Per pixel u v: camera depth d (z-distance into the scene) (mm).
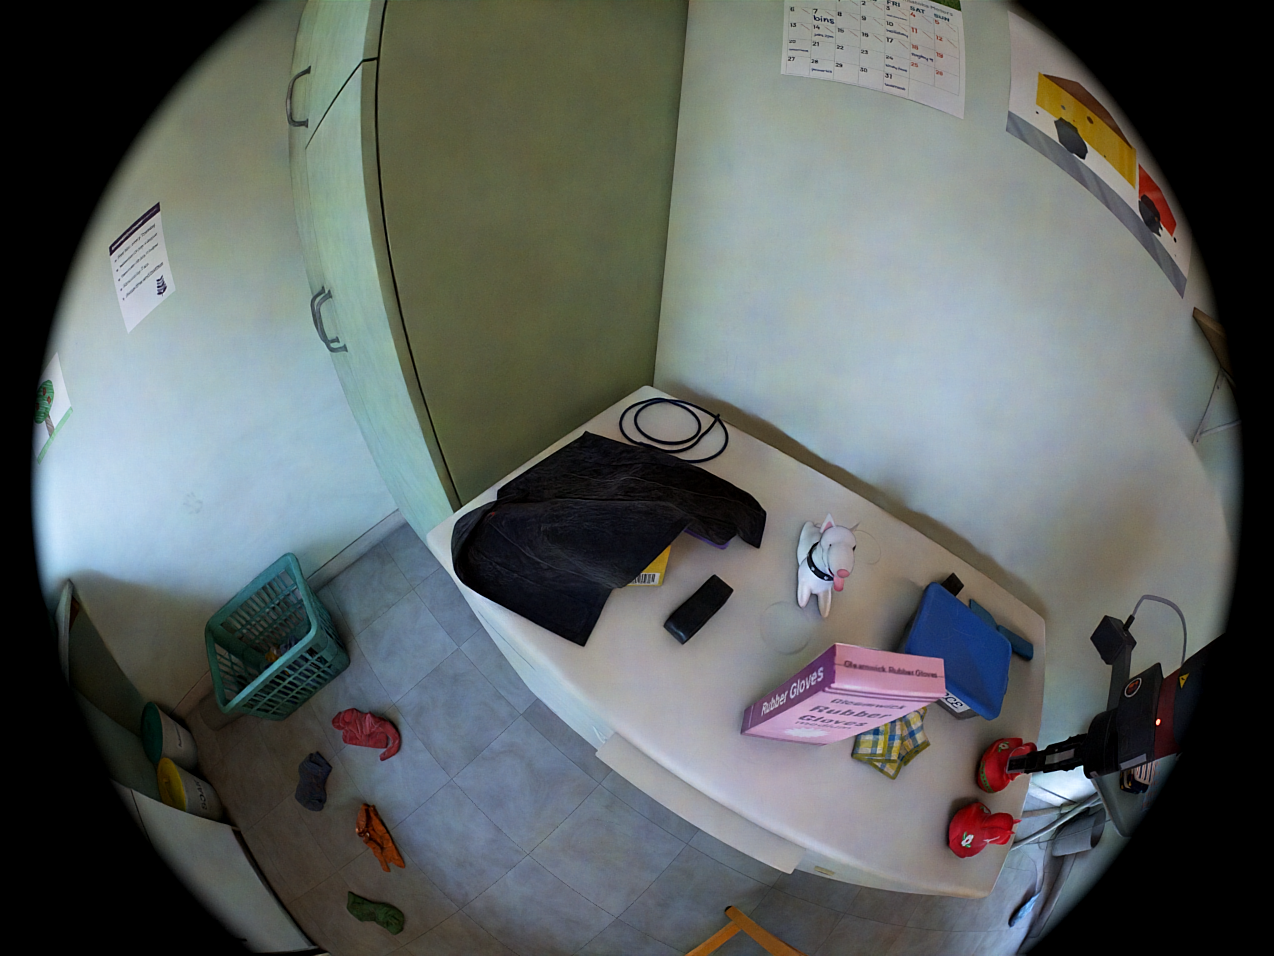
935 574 475
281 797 551
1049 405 345
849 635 411
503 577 407
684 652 397
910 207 364
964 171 266
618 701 354
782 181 468
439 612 1233
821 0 178
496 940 441
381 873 511
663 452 577
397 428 571
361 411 846
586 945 476
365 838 546
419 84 191
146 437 384
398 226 290
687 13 304
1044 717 493
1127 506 249
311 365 871
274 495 909
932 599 372
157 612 460
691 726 337
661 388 908
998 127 173
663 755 316
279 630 1017
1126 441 229
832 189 427
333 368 947
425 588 1293
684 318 756
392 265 313
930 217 352
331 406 1000
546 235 456
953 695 297
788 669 383
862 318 524
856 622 424
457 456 534
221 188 303
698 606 408
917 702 187
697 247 641
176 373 440
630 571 375
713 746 322
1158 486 171
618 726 338
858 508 569
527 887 611
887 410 578
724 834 263
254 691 605
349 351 603
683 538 511
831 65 275
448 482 544
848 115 326
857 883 326
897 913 416
